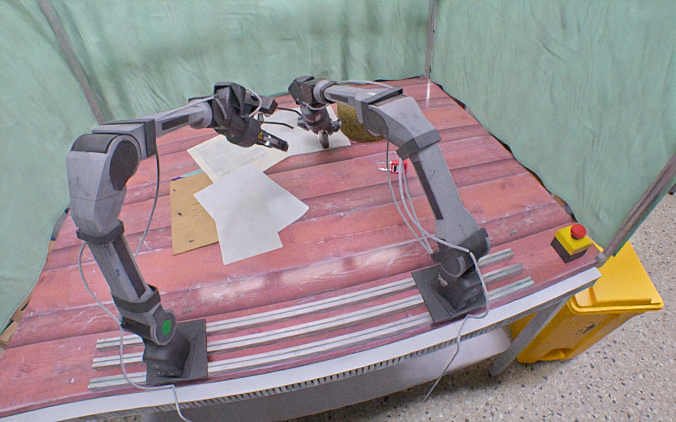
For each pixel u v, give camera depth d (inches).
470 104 50.32
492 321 25.20
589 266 27.94
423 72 59.59
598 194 28.74
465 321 23.92
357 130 43.04
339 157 42.02
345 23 50.64
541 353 48.73
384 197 36.40
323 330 25.21
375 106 23.17
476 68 46.17
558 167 33.95
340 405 42.37
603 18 24.22
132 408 20.62
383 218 34.15
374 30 52.60
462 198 35.78
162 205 36.91
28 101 32.63
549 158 35.61
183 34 45.26
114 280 16.66
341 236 32.64
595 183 29.13
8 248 26.08
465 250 21.60
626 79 23.90
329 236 32.70
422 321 24.84
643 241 69.91
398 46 54.87
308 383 23.37
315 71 54.83
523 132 38.36
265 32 48.04
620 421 43.34
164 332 19.38
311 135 45.80
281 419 41.00
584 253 28.49
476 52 45.10
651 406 44.44
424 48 56.49
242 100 27.71
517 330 54.50
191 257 31.24
